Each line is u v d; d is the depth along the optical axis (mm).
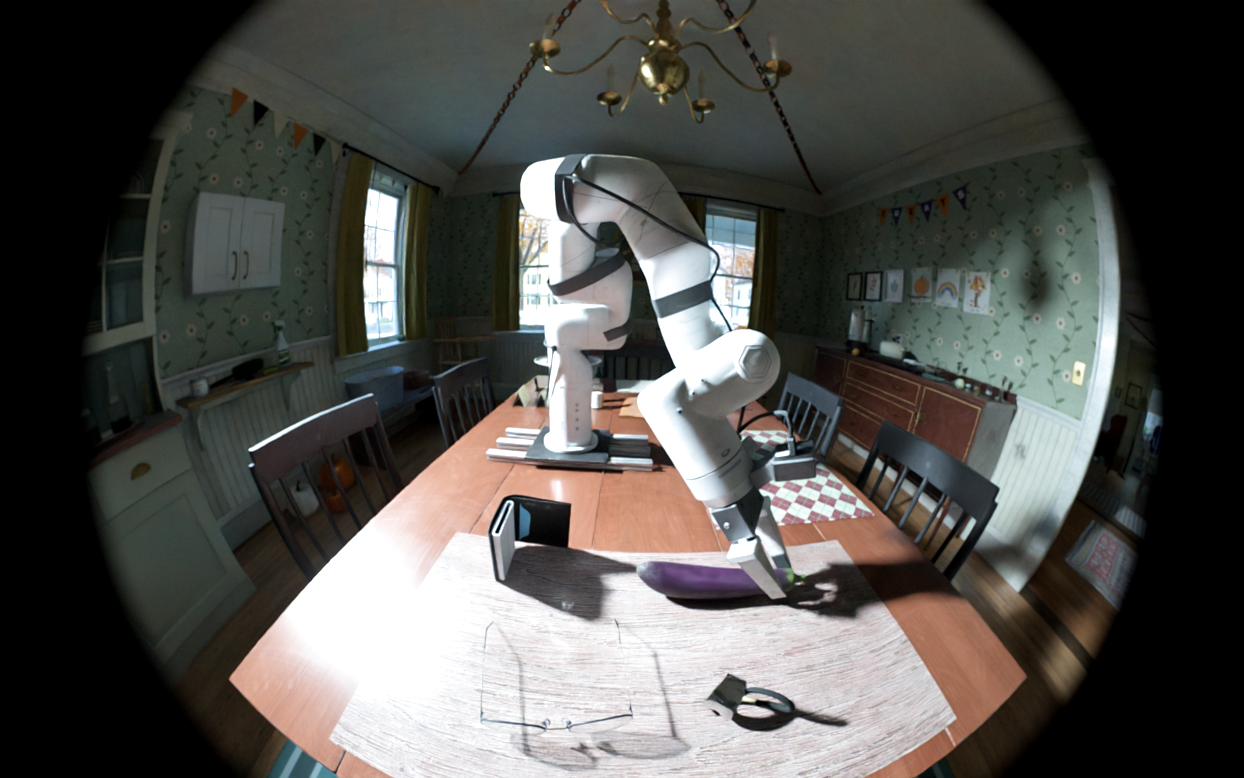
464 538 414
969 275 1105
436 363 3086
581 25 851
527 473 622
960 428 984
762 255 2838
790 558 394
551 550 416
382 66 791
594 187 269
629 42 995
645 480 623
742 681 192
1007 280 807
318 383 1497
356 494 1475
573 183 278
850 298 2514
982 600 637
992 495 279
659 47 446
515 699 197
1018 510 712
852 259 2416
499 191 2803
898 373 1475
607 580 368
